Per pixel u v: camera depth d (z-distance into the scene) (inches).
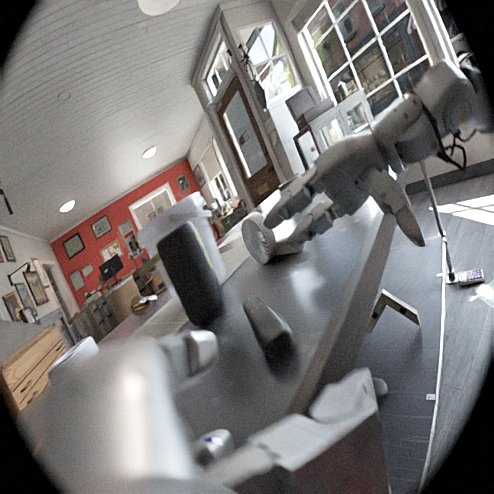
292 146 117.78
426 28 74.01
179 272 16.73
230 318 16.07
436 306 36.83
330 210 14.25
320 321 10.30
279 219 13.63
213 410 9.50
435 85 8.87
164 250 16.64
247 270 22.81
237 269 25.21
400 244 79.02
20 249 166.98
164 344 4.99
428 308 37.67
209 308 17.13
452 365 37.10
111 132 153.05
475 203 67.88
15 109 82.20
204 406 10.02
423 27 74.52
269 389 8.75
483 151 73.31
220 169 255.01
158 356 2.97
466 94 8.20
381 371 34.33
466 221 64.68
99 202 260.39
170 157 288.18
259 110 119.27
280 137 115.11
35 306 155.17
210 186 300.48
